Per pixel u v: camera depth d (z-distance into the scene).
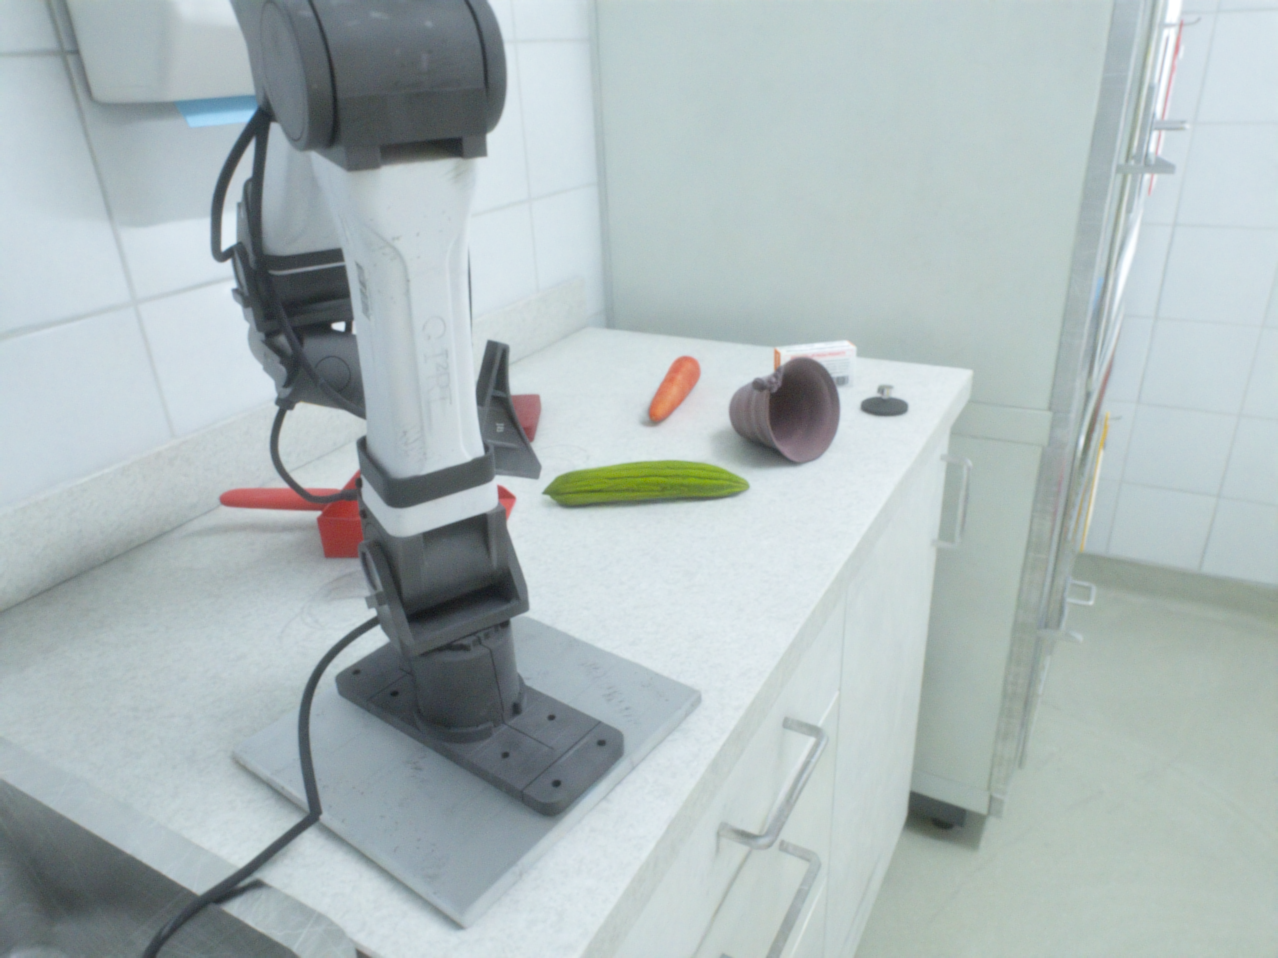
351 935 0.449
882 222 1.219
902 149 1.170
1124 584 2.269
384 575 0.509
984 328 1.208
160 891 0.511
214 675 0.648
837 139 1.205
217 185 0.486
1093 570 2.293
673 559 0.766
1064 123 1.071
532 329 1.306
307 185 0.510
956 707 1.462
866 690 1.029
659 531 0.812
